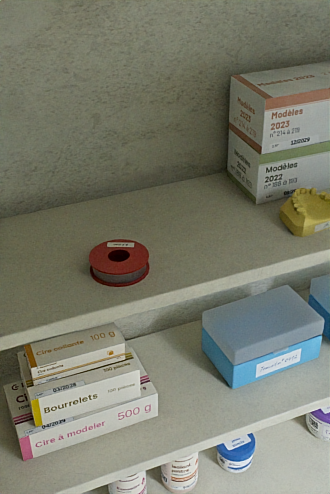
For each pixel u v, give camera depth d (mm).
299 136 798
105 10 744
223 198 847
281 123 778
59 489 784
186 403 895
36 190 828
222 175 900
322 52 888
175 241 764
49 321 647
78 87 779
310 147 815
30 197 830
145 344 996
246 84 792
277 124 777
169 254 742
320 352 976
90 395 812
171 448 833
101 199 849
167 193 860
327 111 795
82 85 780
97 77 782
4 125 768
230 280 709
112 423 847
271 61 864
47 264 729
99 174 852
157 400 859
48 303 670
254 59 853
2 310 662
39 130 788
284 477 1096
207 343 954
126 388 829
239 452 1080
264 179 815
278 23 839
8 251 751
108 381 811
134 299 674
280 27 843
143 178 881
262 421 869
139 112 828
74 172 836
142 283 697
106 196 873
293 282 1106
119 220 805
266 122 769
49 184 831
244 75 818
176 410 885
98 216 814
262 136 778
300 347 932
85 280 703
